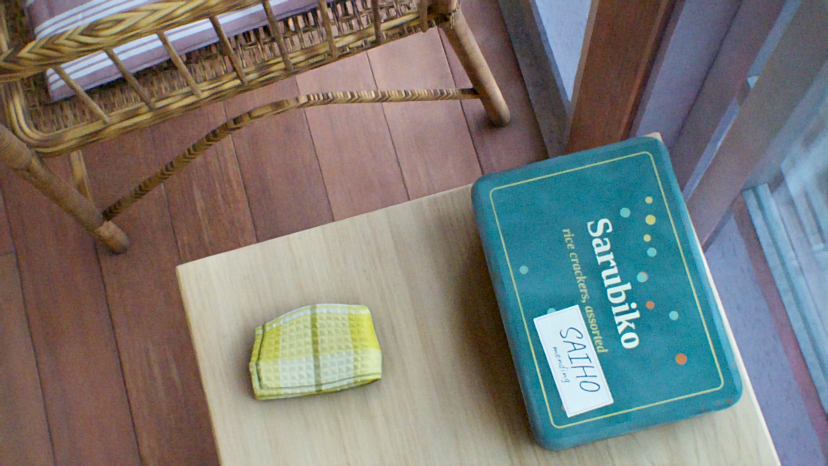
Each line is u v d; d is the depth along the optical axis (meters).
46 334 1.640
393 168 1.686
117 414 1.607
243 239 1.666
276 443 0.891
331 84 1.723
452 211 0.934
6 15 1.368
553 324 0.850
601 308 0.852
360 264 0.925
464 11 1.746
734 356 0.896
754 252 0.979
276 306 0.919
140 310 1.644
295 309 0.903
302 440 0.891
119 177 1.697
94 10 1.319
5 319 1.648
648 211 0.870
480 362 0.901
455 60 1.726
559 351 0.844
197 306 0.921
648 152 0.882
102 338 1.636
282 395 0.883
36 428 1.606
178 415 1.604
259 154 1.699
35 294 1.656
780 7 0.883
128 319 1.642
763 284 0.979
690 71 1.077
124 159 1.704
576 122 1.428
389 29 1.346
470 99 1.709
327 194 1.680
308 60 1.340
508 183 0.879
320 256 0.928
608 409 0.833
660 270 0.858
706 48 1.035
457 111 1.705
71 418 1.608
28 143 1.321
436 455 0.884
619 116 1.203
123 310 1.645
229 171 1.694
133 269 1.660
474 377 0.899
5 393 1.621
